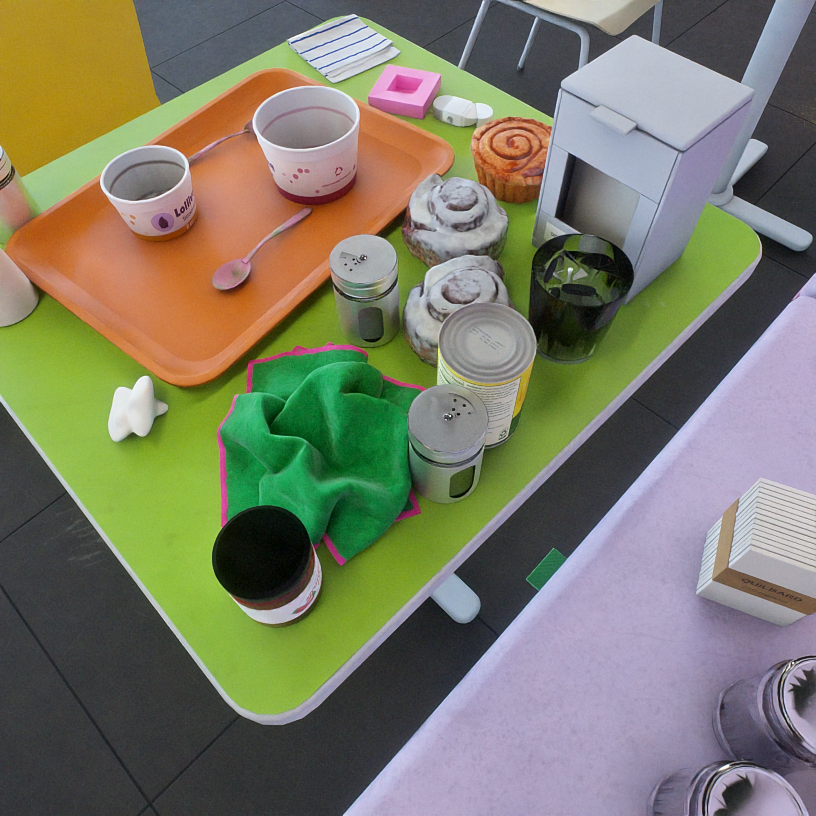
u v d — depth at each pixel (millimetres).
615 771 685
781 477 859
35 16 1079
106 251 698
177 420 587
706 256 676
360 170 757
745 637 753
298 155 664
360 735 1121
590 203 642
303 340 631
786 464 869
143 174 717
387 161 765
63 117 1183
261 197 737
